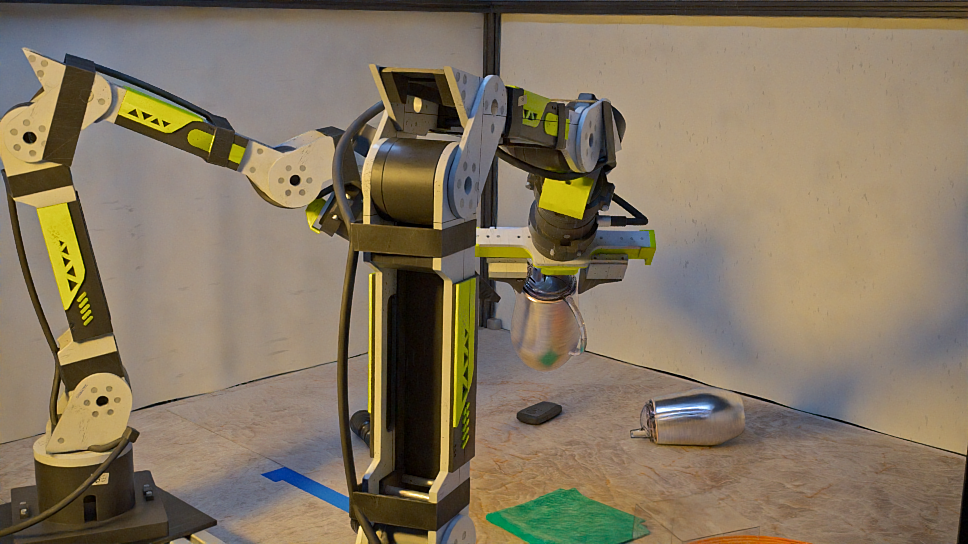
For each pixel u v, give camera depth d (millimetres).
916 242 1504
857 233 1566
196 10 1588
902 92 1491
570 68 1884
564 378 1791
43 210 1056
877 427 1581
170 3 1531
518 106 814
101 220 1536
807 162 1602
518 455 1471
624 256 1111
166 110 1074
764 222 1670
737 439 1540
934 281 1495
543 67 1926
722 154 1699
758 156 1660
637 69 1787
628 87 1805
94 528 1107
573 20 1865
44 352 1512
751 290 1702
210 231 1658
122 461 1133
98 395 1109
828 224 1591
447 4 1888
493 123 781
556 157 961
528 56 1945
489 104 771
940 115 1459
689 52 1719
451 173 734
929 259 1495
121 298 1576
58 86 1039
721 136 1697
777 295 1671
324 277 1823
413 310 808
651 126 1783
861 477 1417
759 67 1636
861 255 1567
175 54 1578
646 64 1773
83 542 1096
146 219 1592
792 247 1639
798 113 1603
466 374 785
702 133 1723
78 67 1043
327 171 1139
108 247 1549
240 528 1252
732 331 1732
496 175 2040
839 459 1475
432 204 736
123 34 1519
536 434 1547
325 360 1852
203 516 1172
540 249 1088
